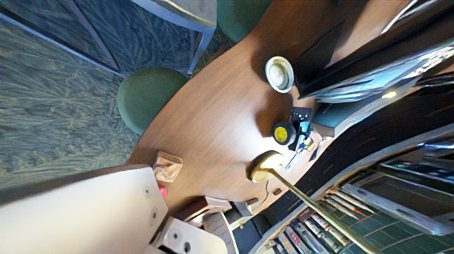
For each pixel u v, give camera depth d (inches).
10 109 26.72
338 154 47.18
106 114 30.72
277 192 17.68
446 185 39.06
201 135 8.90
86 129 30.69
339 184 45.52
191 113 8.00
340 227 6.06
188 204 11.96
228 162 10.88
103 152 34.91
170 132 8.01
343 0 8.18
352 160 43.50
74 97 27.42
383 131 45.06
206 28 9.24
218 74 7.44
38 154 30.88
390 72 9.54
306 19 7.68
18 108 26.81
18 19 13.31
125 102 12.79
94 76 26.76
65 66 25.45
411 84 10.19
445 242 41.56
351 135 48.78
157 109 15.04
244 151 10.98
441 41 4.19
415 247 42.33
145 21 26.01
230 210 13.29
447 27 4.74
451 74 16.19
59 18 23.72
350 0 8.38
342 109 10.92
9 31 23.50
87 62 25.77
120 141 35.92
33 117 27.69
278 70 8.34
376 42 7.07
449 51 14.06
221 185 12.02
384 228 44.80
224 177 11.59
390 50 5.56
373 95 10.31
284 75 8.71
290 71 8.28
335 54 10.21
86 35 24.66
